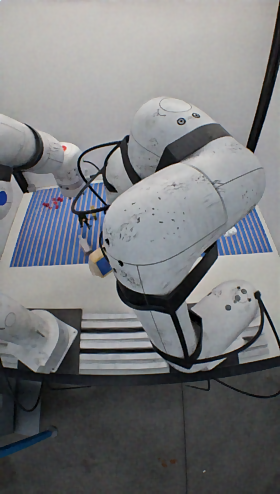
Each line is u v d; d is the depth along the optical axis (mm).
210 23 411
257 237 730
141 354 520
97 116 683
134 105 655
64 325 548
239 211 176
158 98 197
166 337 202
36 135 305
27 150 299
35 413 1016
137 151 228
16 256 744
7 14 339
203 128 177
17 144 273
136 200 152
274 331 280
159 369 533
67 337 528
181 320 186
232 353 219
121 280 179
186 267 165
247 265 677
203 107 658
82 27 420
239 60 501
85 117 682
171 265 154
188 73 556
